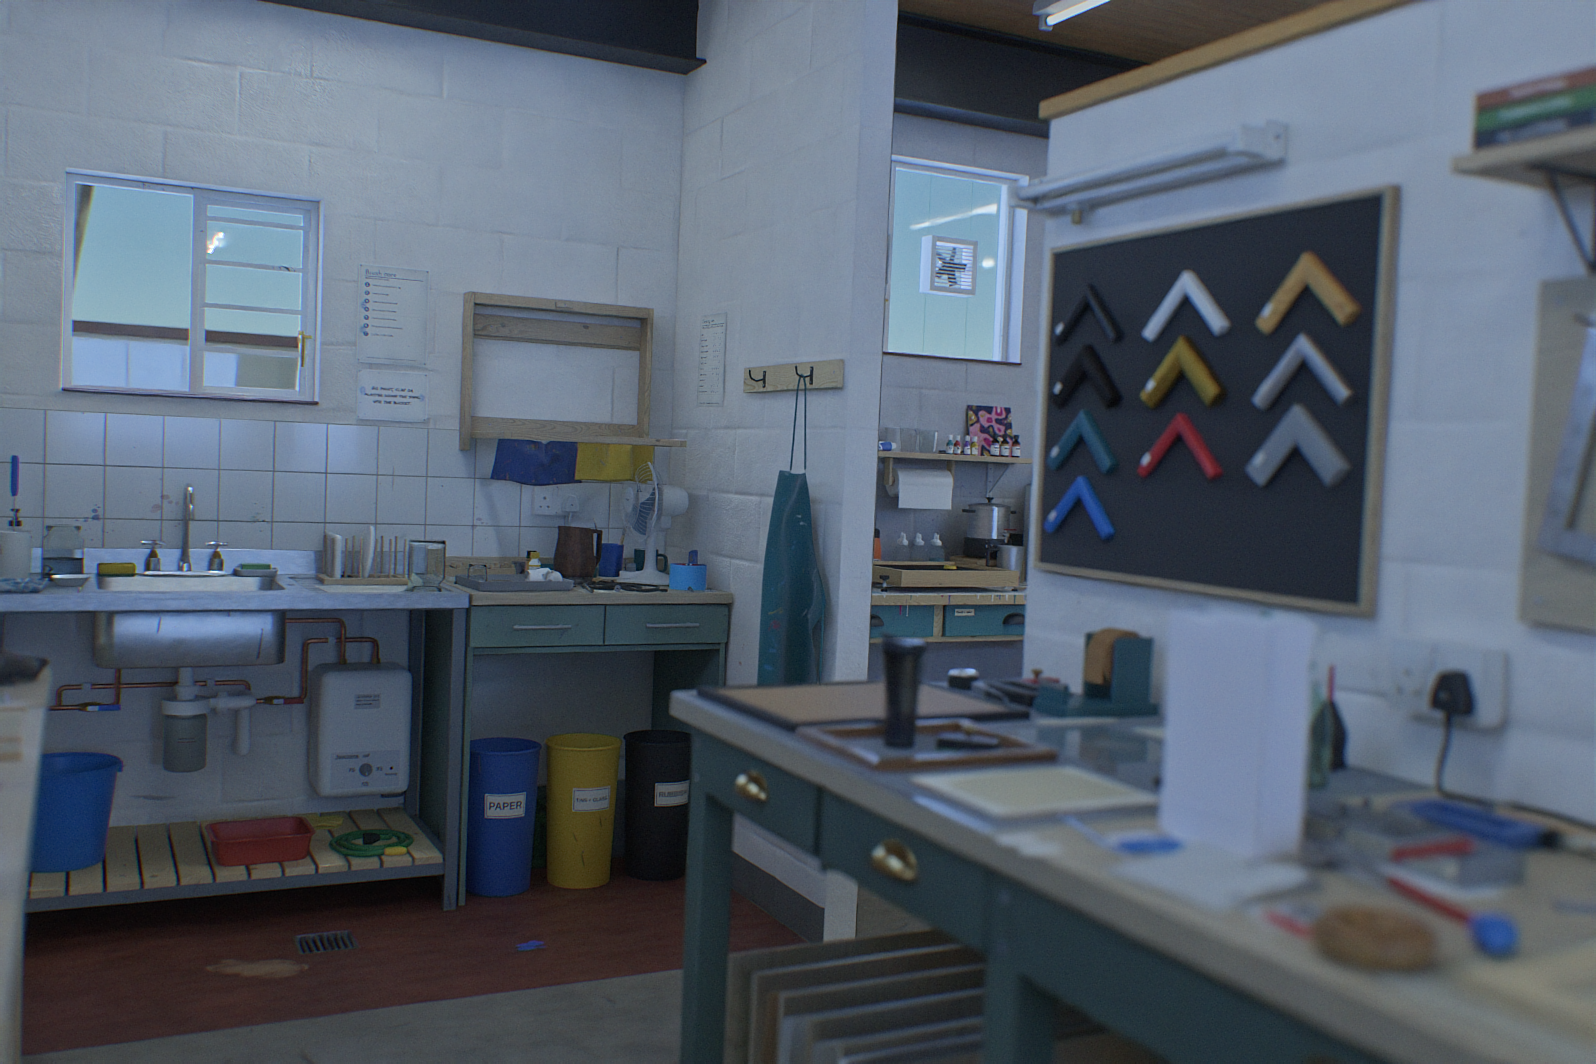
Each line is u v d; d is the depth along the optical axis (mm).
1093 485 2607
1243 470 2271
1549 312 1802
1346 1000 1143
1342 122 2132
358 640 4388
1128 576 2509
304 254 4425
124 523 4121
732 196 4436
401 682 4277
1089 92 2649
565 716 4765
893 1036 2112
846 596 3792
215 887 3729
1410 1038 1088
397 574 4347
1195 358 2341
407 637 4515
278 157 4258
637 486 4461
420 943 3737
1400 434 2029
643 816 4367
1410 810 1692
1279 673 1555
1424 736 1981
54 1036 3065
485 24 4335
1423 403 1998
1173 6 4799
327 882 3857
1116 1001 1437
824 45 3902
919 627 4647
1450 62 1968
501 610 4044
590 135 4688
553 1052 3094
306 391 4426
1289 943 1254
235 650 3800
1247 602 2290
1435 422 1981
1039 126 5309
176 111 4128
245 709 4192
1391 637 1979
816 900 3844
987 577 4728
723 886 2421
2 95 3929
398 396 4452
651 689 4901
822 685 2512
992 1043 1632
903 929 4020
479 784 4130
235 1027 3154
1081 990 1487
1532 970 1152
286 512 4319
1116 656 2378
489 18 4411
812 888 3868
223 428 4226
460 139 4501
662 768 4349
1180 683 1615
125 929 3746
